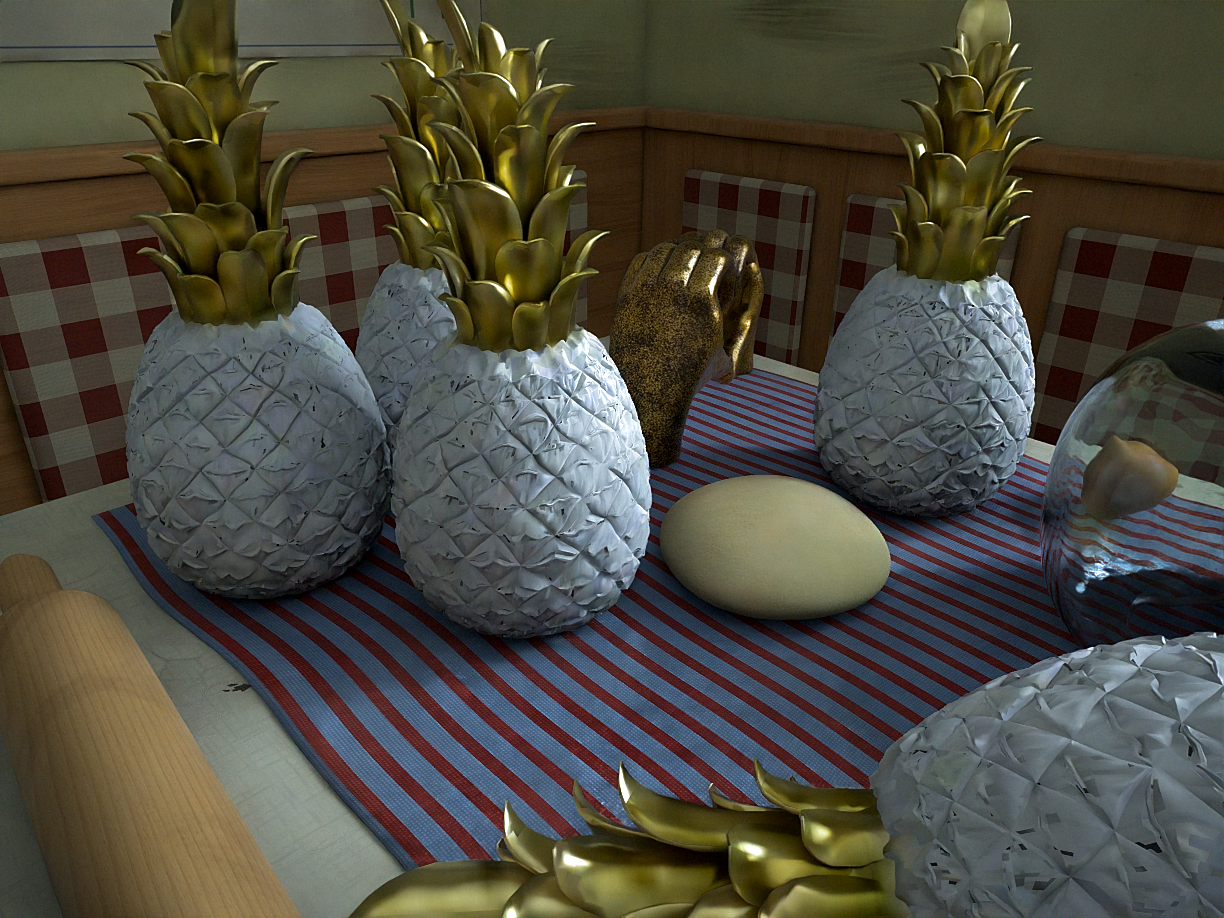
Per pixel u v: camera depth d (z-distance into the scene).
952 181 0.487
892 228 1.088
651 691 0.414
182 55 0.376
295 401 0.423
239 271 0.405
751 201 1.224
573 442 0.392
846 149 1.111
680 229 1.358
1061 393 1.003
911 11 1.057
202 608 0.467
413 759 0.373
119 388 0.921
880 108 1.120
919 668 0.431
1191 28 0.872
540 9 1.204
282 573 0.445
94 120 0.883
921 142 0.524
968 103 0.475
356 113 1.070
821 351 1.242
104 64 0.874
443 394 0.394
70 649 0.350
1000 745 0.237
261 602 0.472
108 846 0.270
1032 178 0.978
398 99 1.102
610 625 0.459
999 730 0.242
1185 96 0.892
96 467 0.930
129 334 0.910
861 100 1.134
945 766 0.244
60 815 0.288
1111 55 0.926
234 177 0.402
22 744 0.320
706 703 0.407
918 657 0.439
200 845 0.270
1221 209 0.864
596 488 0.399
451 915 0.262
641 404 0.611
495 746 0.381
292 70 1.001
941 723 0.259
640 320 0.617
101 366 0.902
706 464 0.628
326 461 0.435
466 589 0.408
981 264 0.504
